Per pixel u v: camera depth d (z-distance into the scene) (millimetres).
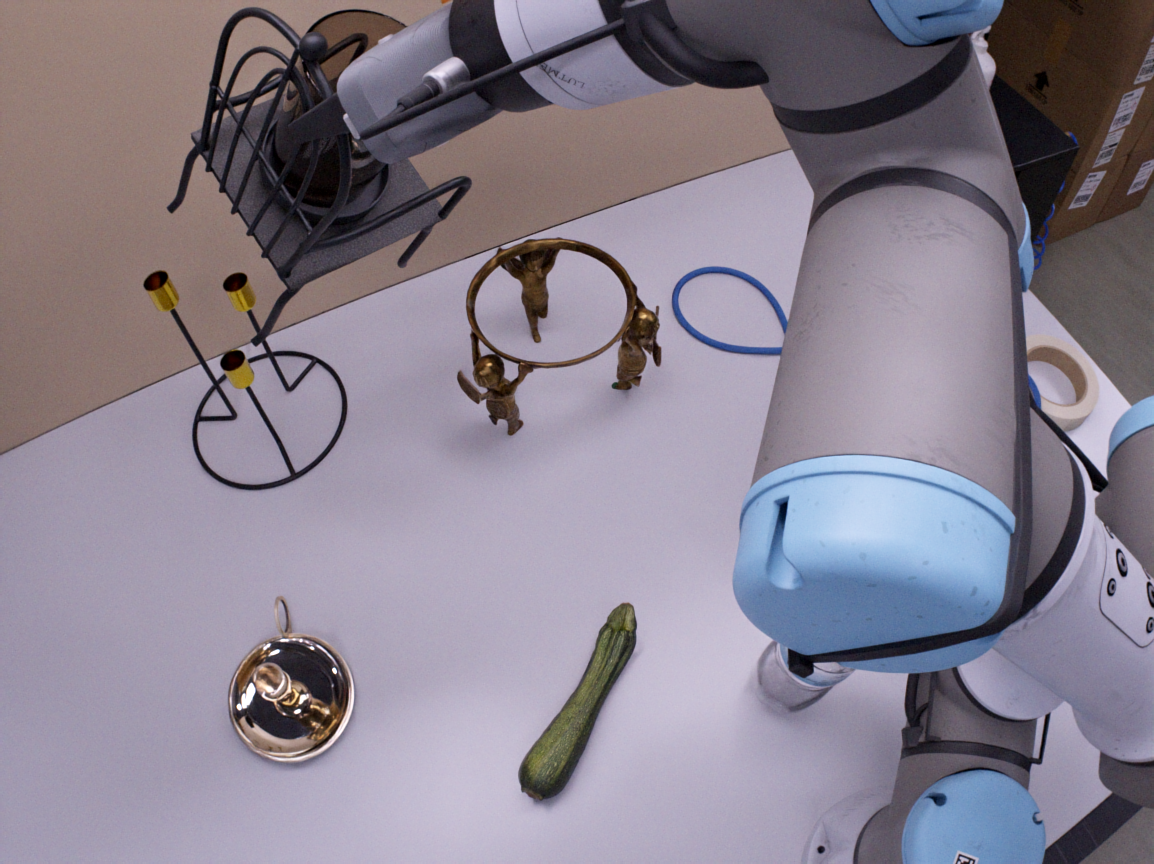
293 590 723
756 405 822
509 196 896
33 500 775
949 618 152
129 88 591
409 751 645
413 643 696
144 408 836
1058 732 630
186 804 614
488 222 912
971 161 206
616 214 974
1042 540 172
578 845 603
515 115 811
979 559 147
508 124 816
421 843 604
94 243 686
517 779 633
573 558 738
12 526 758
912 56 186
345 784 629
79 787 616
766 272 920
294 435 814
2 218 612
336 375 846
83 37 535
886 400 164
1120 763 245
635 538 747
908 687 502
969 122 202
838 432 165
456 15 256
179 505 772
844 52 187
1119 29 1540
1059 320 1958
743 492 770
